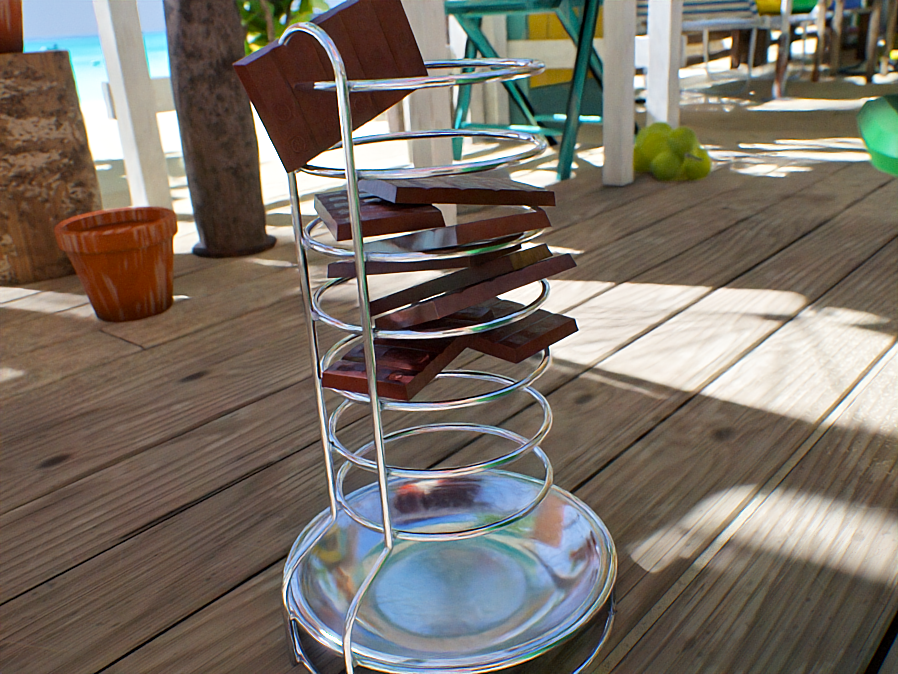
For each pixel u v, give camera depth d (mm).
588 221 1743
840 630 594
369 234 497
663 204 1847
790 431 866
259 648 612
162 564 715
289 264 1570
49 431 966
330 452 565
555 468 825
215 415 982
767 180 2018
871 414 889
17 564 728
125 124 1935
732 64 5004
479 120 2833
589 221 1743
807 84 3978
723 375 1002
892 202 1744
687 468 810
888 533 695
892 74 4205
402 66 521
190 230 1883
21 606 674
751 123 2914
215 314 1323
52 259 1561
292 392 1030
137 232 1249
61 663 610
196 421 968
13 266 1534
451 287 535
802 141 2495
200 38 1503
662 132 2122
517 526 707
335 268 577
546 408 595
